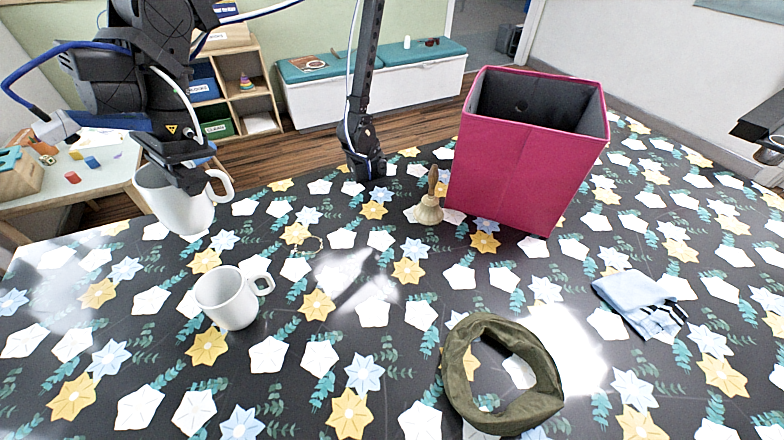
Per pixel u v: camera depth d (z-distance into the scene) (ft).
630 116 8.676
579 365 1.799
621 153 3.278
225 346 1.864
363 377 1.748
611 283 2.113
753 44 6.241
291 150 7.506
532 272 2.240
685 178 2.993
